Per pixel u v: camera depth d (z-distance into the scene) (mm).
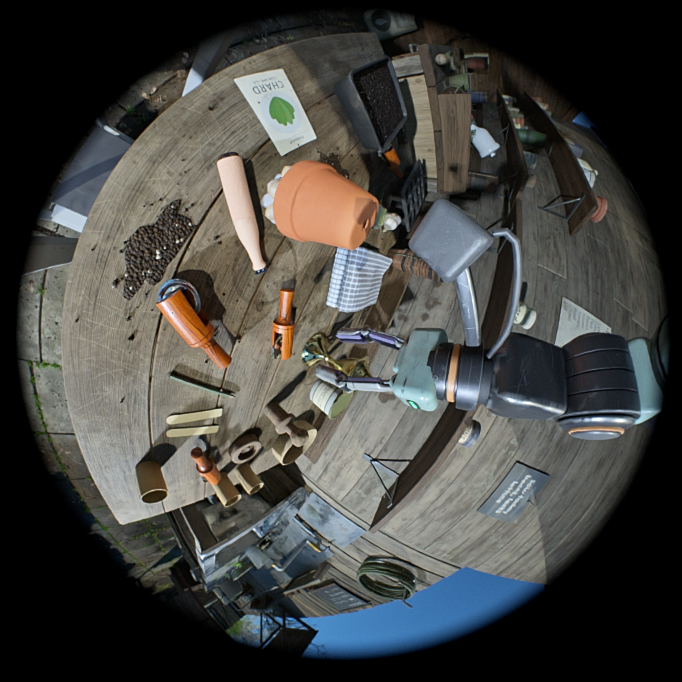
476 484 336
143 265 91
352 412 597
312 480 692
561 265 307
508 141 341
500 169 442
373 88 119
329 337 455
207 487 241
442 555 268
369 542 475
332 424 588
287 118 114
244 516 420
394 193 391
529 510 193
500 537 200
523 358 53
